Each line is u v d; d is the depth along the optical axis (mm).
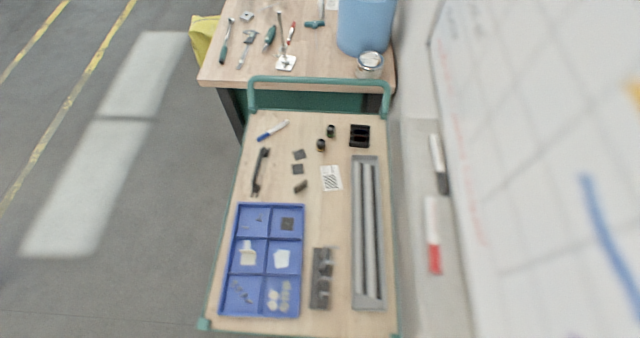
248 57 1249
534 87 355
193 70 2456
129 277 1652
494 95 444
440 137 652
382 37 1165
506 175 403
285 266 857
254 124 1123
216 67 1222
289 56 1234
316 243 896
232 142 2092
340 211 945
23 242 1760
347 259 871
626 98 242
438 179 588
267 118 1136
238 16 1389
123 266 1682
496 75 441
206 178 1953
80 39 2676
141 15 2837
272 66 1220
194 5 2903
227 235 912
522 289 358
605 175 257
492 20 461
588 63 280
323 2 1299
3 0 2997
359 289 825
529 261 348
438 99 680
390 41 1285
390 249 883
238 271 855
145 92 2342
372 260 863
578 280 279
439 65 691
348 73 1193
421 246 525
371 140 1078
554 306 307
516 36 396
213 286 840
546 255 322
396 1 1077
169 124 2180
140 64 2501
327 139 1084
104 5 2927
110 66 2495
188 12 2849
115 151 2070
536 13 358
